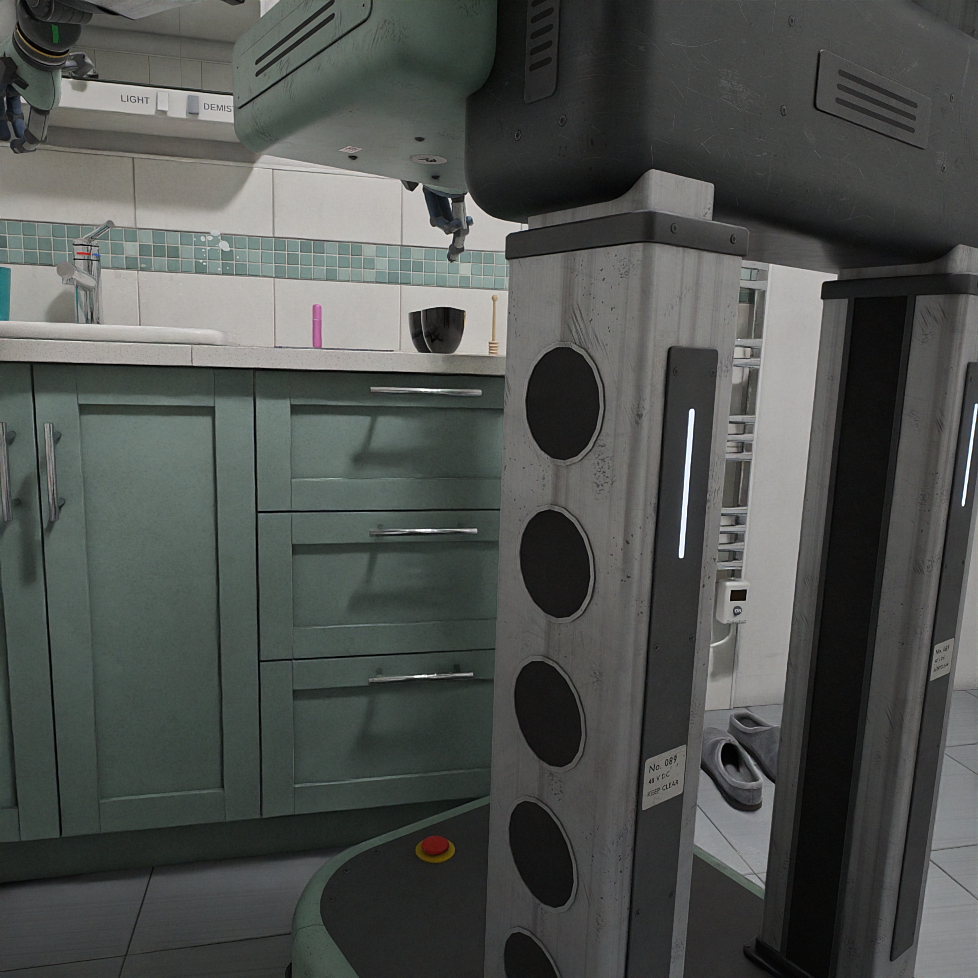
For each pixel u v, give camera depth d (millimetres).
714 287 428
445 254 1630
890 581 661
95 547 1157
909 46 522
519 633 504
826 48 470
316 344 1454
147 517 1166
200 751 1243
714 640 1931
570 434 450
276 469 1189
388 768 1320
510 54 439
